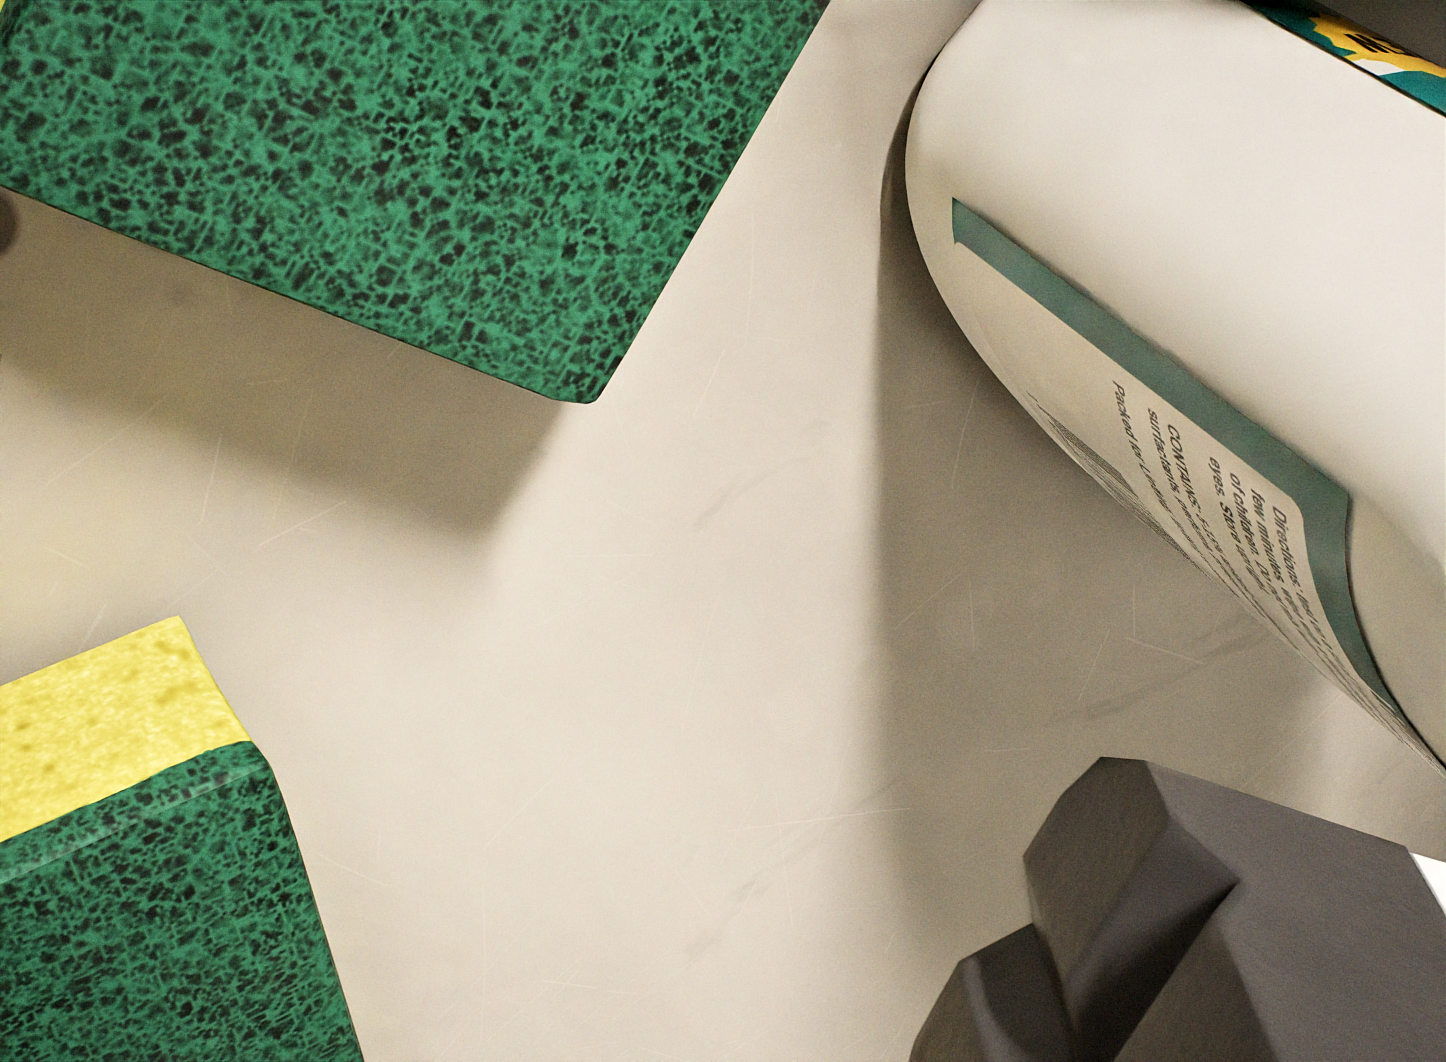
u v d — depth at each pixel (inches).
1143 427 9.90
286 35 7.91
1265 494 9.16
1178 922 2.61
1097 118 9.91
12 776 9.63
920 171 10.86
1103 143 9.83
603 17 8.43
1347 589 8.94
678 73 8.68
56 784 9.56
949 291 11.26
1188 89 9.69
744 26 8.72
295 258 8.34
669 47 8.61
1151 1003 2.64
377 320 8.63
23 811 9.46
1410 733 9.83
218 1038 10.21
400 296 8.60
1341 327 8.68
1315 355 8.75
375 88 8.16
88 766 9.63
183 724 9.78
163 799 9.45
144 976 9.80
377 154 8.29
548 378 9.10
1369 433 8.52
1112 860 2.71
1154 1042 2.48
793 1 8.76
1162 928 2.63
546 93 8.47
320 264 8.40
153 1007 9.91
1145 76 9.86
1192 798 2.69
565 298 8.94
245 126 8.00
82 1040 9.81
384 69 8.14
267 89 7.98
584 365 9.15
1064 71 10.16
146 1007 9.89
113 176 7.88
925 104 10.76
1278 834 2.70
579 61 8.47
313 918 10.15
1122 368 9.79
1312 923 2.54
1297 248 8.95
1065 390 10.54
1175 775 2.73
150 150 7.89
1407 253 8.63
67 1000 9.65
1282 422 8.91
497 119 8.44
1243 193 9.23
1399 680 9.15
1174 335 9.39
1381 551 8.59
